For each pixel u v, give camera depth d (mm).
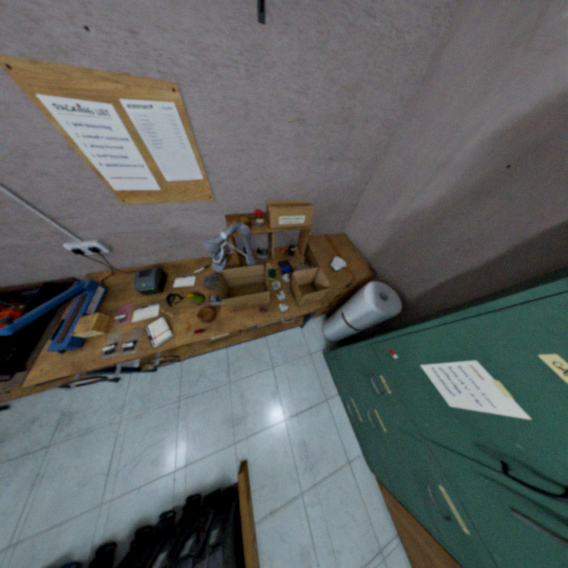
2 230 682
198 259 1222
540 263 516
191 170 734
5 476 926
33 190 611
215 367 1482
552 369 306
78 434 1085
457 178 676
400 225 981
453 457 531
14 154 520
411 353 626
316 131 768
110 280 1005
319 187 1052
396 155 908
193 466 1078
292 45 523
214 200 902
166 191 773
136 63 458
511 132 516
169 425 1189
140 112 535
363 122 796
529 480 364
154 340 802
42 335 817
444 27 590
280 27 485
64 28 381
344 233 1527
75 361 718
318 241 1383
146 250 1029
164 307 947
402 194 926
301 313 1160
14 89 425
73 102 472
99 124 526
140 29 416
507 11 470
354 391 1153
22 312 758
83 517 885
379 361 824
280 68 559
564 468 312
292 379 1512
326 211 1262
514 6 457
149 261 1113
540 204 493
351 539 975
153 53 454
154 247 1031
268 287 967
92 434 1096
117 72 460
